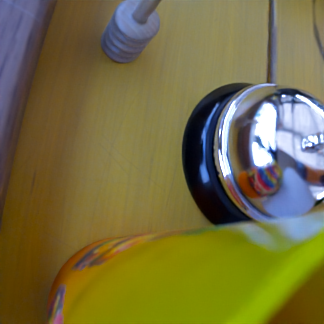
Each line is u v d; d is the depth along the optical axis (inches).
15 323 5.04
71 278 4.02
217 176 6.60
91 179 5.92
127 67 6.50
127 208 6.10
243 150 5.69
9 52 3.76
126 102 6.39
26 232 5.35
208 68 7.25
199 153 6.43
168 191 6.46
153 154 6.45
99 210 5.90
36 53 4.06
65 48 6.06
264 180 5.58
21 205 5.39
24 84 3.87
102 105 6.19
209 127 6.51
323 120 5.88
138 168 6.29
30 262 5.30
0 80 3.68
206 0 7.54
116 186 6.08
